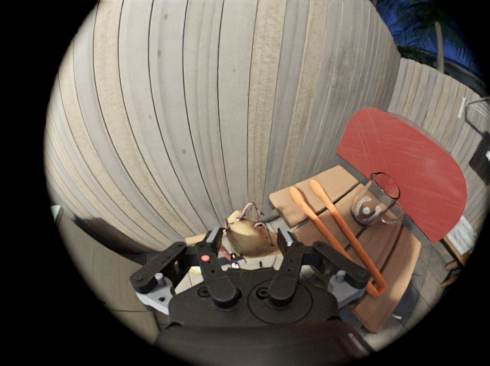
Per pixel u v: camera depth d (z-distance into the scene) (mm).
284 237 105
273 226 1029
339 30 370
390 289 79
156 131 298
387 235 181
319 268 74
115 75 143
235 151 487
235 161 513
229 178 547
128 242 400
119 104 189
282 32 309
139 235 429
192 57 250
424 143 157
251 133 478
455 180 79
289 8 261
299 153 690
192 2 151
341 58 465
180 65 245
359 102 738
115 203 284
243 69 337
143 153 300
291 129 565
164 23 152
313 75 458
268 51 334
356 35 416
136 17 92
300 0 248
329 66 465
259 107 435
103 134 182
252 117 444
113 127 201
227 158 486
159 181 379
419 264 418
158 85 240
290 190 273
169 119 306
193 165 427
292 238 109
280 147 595
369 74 632
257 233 133
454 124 394
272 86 412
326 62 446
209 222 659
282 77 410
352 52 471
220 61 293
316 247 82
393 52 652
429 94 612
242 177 582
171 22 161
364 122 302
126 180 291
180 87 278
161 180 382
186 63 251
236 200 656
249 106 415
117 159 244
